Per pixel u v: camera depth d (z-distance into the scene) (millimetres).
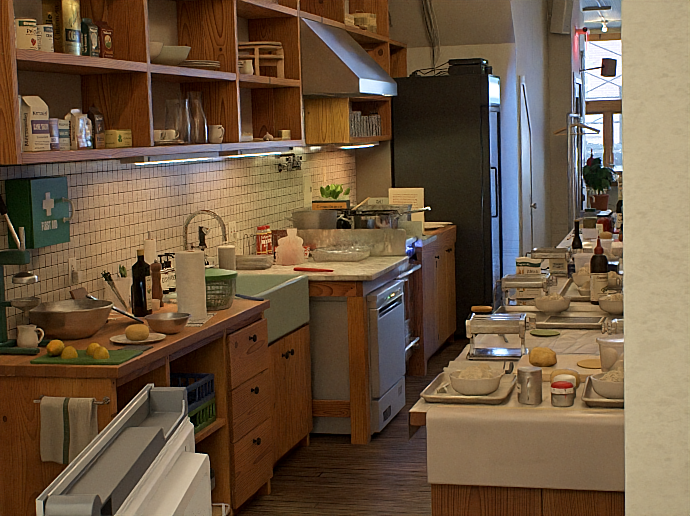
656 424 1201
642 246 1187
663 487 1206
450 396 3465
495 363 3932
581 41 17176
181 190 6454
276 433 6144
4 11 4162
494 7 10119
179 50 5711
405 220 8682
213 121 6407
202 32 6372
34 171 4960
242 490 5440
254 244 7401
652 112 1172
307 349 6676
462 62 9872
